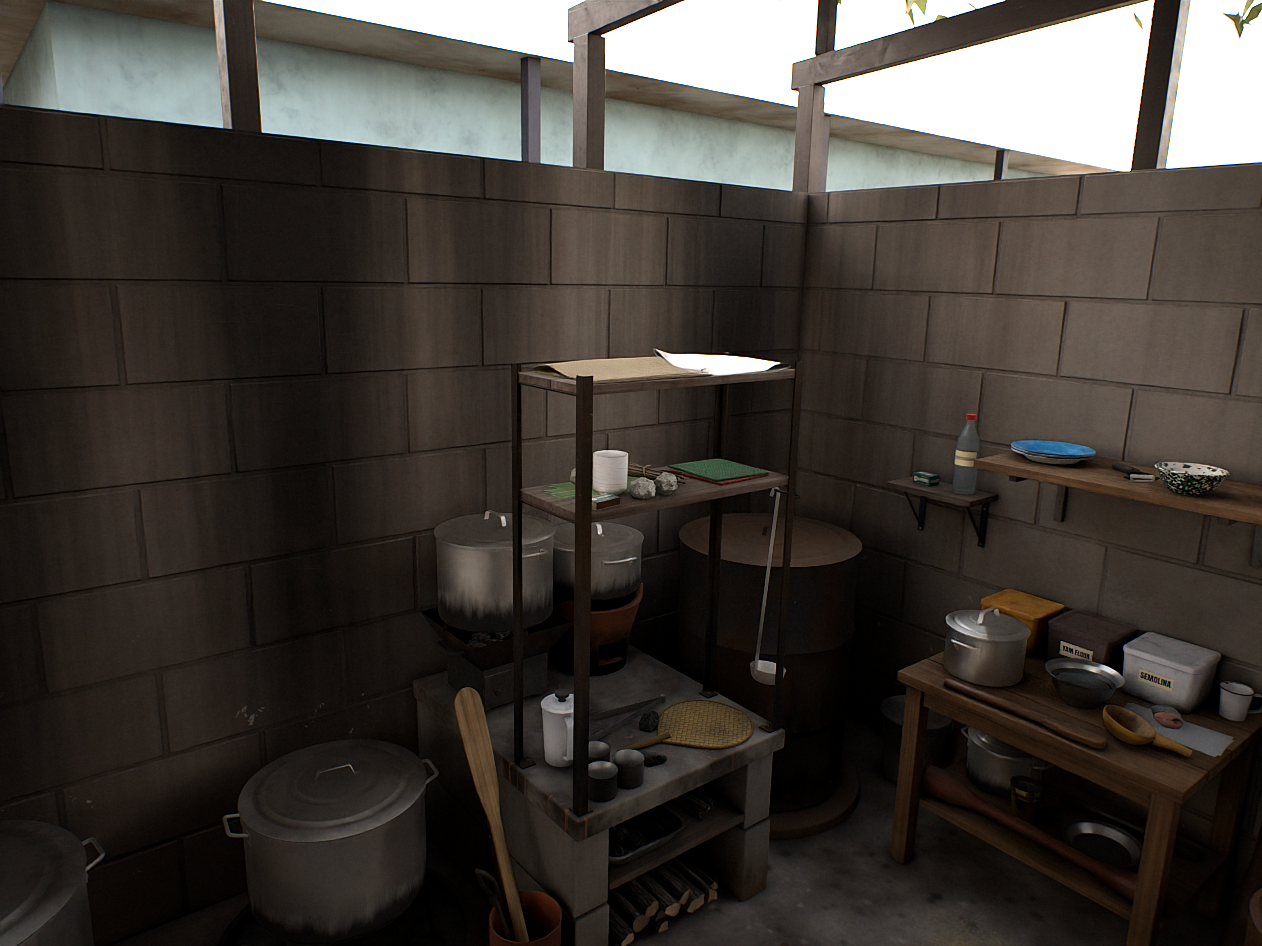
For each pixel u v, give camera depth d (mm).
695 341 3070
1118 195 2449
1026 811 2433
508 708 2439
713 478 2123
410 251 2365
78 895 1676
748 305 3198
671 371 1985
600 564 2528
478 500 2642
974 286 2818
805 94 3316
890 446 3141
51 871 1689
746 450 3335
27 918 1569
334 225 2229
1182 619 2450
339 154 2203
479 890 2427
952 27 2838
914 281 2986
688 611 2786
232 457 2183
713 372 2037
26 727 2008
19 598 1953
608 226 2749
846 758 3090
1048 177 2598
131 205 1946
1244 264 2236
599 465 1962
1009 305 2733
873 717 3349
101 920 2189
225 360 2127
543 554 2312
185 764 2246
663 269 2926
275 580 2302
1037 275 2654
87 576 2029
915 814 2579
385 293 2345
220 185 2053
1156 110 2402
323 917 1934
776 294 3278
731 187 3040
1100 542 2606
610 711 2405
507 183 2507
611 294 2806
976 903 2438
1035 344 2684
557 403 2755
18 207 1823
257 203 2106
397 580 2523
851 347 3224
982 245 2780
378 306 2340
